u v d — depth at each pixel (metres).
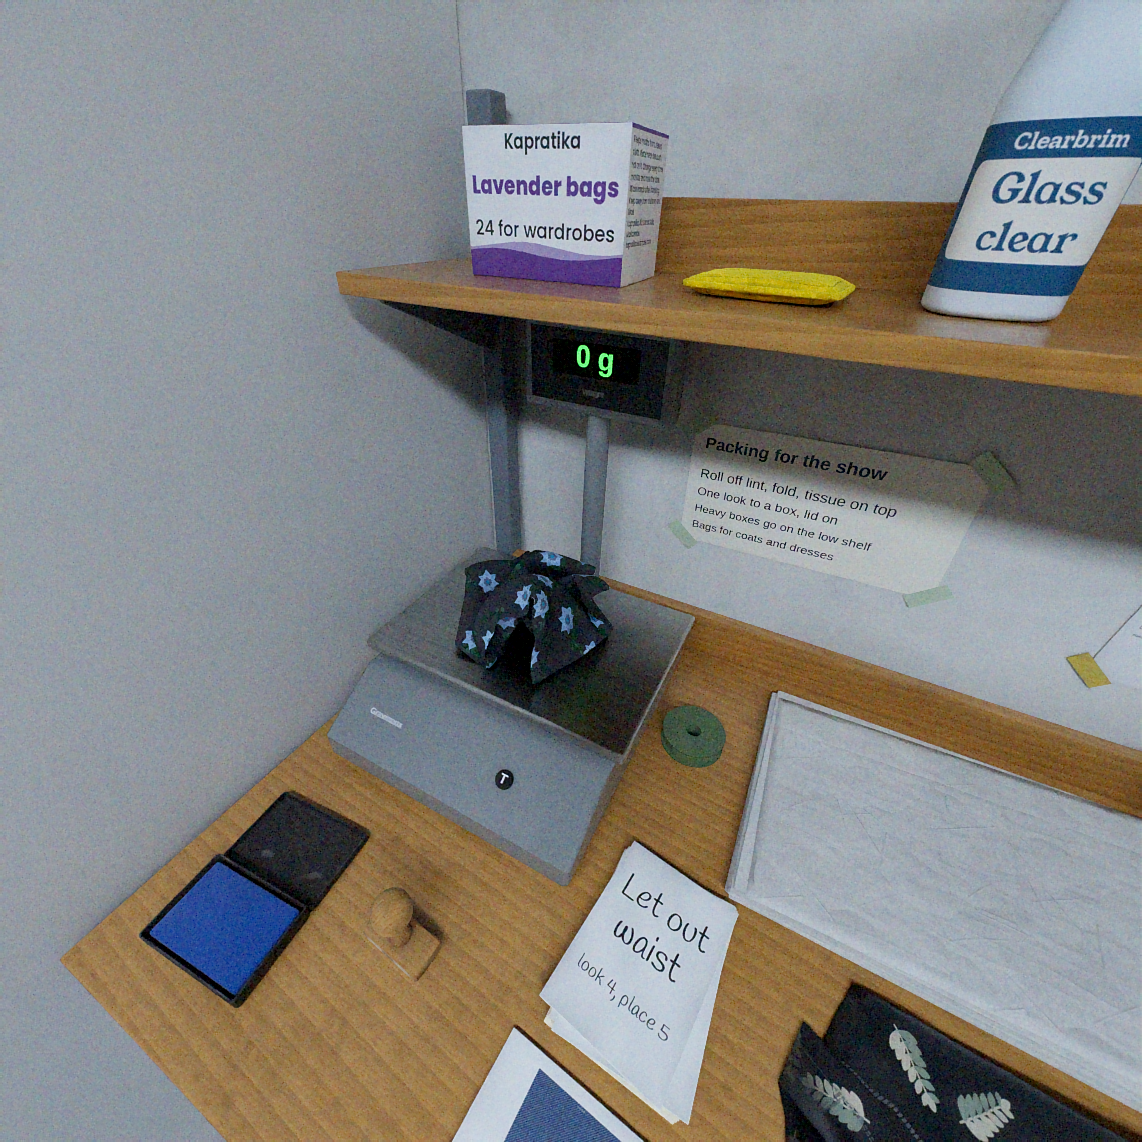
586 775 0.484
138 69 0.333
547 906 0.467
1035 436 0.480
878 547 0.593
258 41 0.385
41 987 0.446
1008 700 0.615
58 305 0.331
